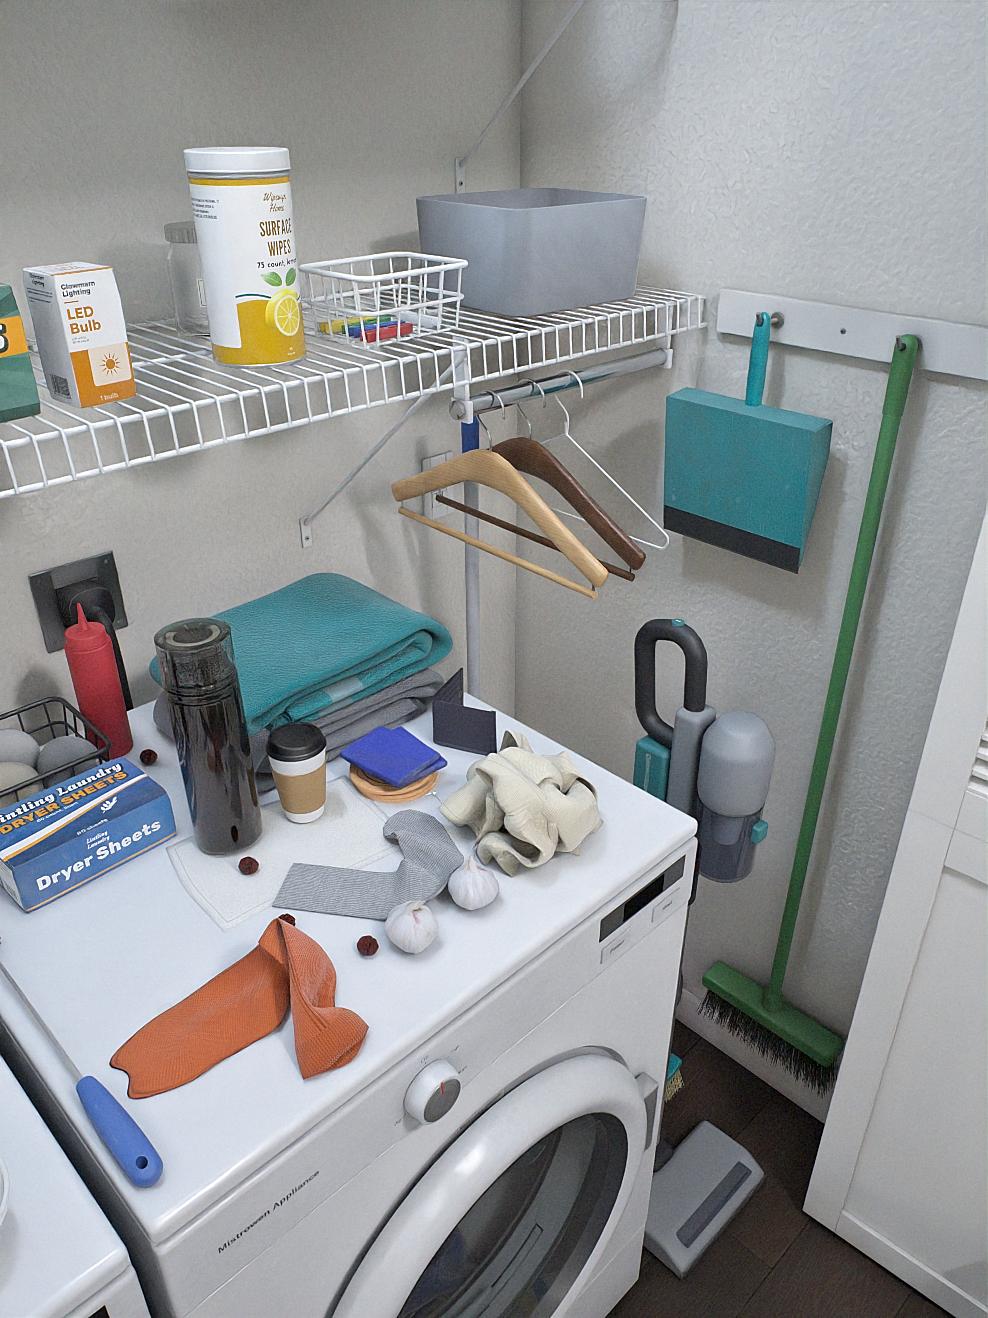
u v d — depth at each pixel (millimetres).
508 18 1506
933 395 1278
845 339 1319
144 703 1488
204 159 954
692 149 1397
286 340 1053
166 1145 788
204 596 1495
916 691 1444
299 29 1287
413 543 1762
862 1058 1502
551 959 1006
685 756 1343
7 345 860
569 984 1054
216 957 959
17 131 1104
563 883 1050
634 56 1410
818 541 1473
